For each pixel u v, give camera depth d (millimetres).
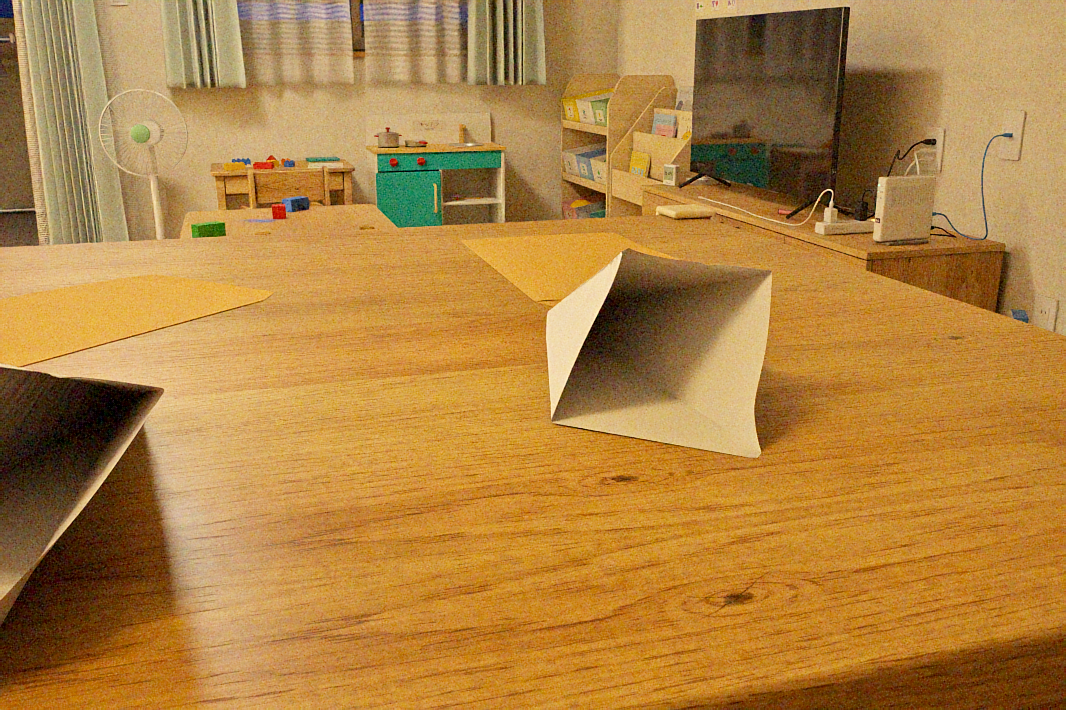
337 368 547
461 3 4576
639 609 306
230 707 260
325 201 3908
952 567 331
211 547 346
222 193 4179
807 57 2820
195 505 379
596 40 4863
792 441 440
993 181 2545
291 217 3060
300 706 261
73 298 703
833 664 278
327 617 302
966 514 369
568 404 484
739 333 485
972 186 2619
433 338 605
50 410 420
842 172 3175
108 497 386
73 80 4103
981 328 623
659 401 489
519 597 313
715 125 3392
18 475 403
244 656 283
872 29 2967
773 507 375
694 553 341
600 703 261
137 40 4290
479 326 632
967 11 2583
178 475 406
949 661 284
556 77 4856
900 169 2897
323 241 931
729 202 3205
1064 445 435
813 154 2833
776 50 2976
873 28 2962
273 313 666
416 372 539
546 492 389
